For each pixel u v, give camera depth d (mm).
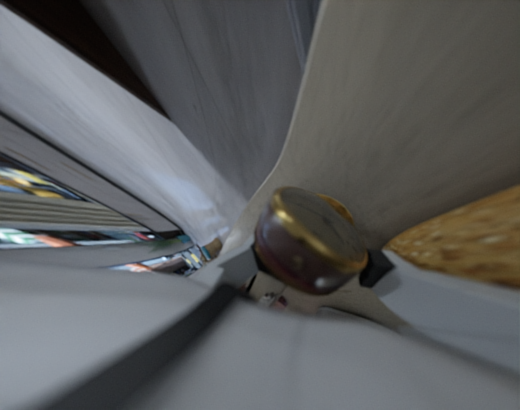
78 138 2161
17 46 1481
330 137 51
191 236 3313
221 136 835
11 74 1837
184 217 2466
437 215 52
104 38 952
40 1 859
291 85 558
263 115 643
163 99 960
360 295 107
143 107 1109
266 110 629
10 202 2367
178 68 800
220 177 1074
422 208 52
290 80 556
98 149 2101
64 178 2717
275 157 702
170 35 755
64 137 2381
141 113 1161
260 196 94
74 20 903
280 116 606
